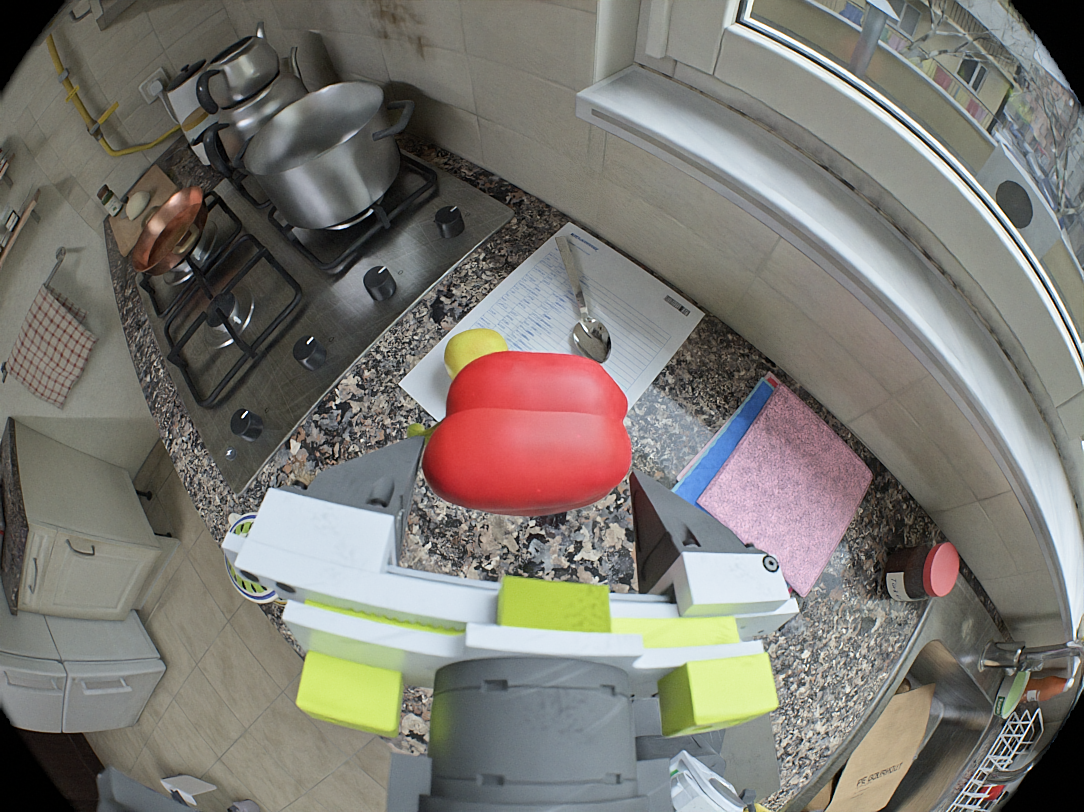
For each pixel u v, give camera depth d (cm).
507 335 49.9
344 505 12.7
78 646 63.7
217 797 86.9
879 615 37.1
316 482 13.4
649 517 17.2
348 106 50.3
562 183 51.0
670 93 33.8
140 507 117.1
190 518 132.1
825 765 30.5
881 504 41.7
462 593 11.2
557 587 10.9
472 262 53.6
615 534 42.6
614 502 43.7
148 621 116.0
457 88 47.1
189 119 53.1
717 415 46.2
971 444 28.7
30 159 28.5
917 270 27.0
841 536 40.5
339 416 47.5
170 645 113.5
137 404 117.1
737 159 30.5
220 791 88.9
